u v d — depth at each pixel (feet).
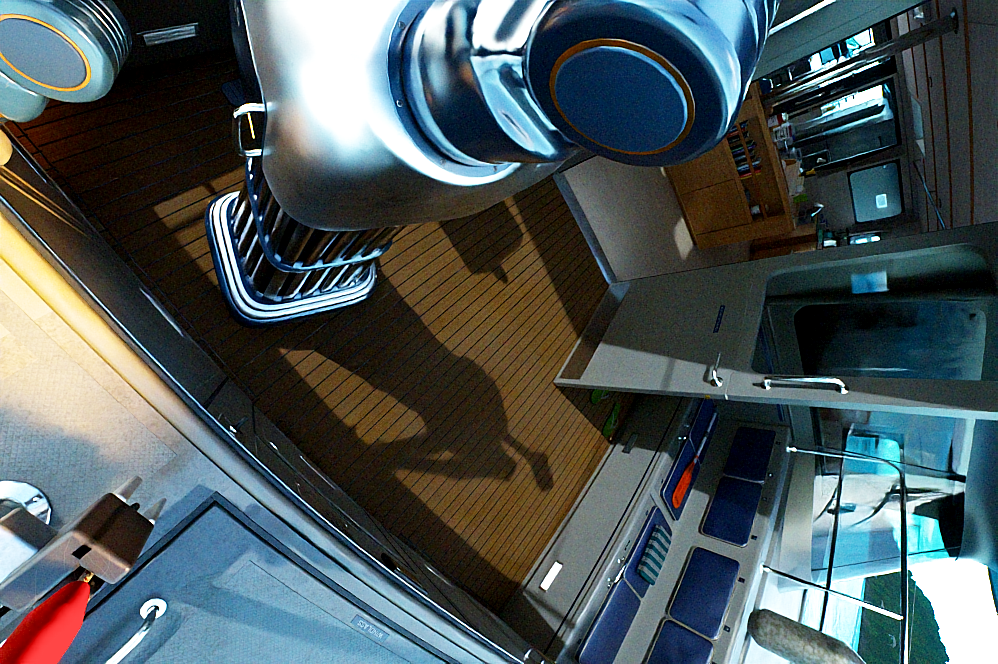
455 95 0.674
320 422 4.192
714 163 9.417
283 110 0.807
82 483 0.968
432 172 0.923
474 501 5.526
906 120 11.619
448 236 5.522
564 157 0.799
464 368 5.577
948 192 7.802
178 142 3.338
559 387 6.879
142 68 3.131
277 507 1.344
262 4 0.734
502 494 5.883
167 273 3.269
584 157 6.507
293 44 0.717
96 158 2.899
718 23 0.362
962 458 5.198
